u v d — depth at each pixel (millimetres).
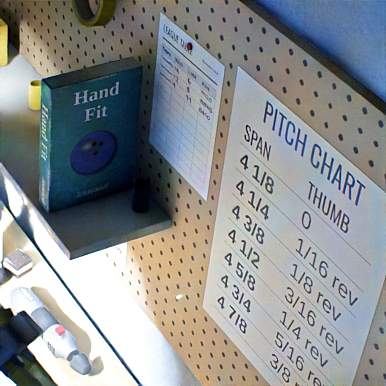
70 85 1381
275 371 1362
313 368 1279
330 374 1248
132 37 1461
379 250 1102
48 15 1691
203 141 1367
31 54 1797
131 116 1470
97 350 1850
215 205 1386
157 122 1463
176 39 1355
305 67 1132
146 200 1499
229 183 1338
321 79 1113
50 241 2012
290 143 1195
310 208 1195
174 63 1377
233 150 1308
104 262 1763
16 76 1779
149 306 1653
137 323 1758
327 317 1223
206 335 1509
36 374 1218
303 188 1197
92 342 1865
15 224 2106
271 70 1190
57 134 1419
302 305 1264
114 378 1801
